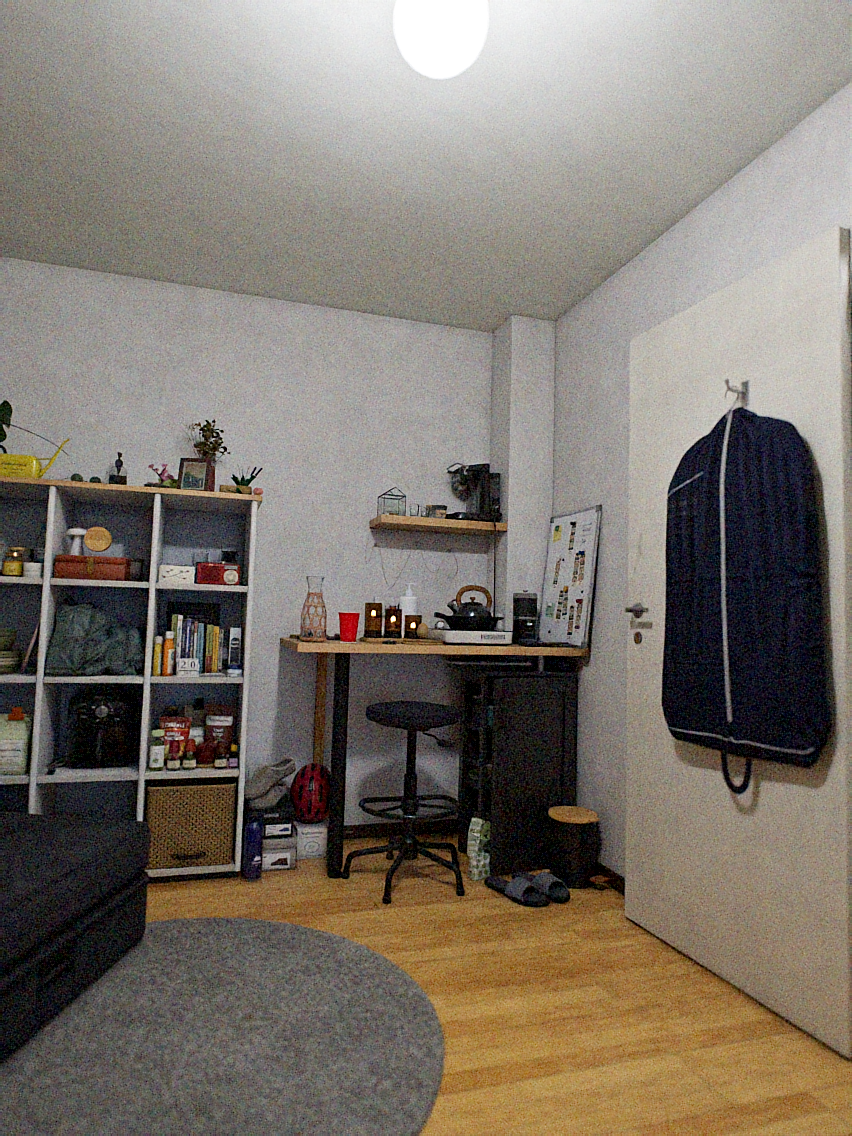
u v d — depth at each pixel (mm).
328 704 3228
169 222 2645
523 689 2879
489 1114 1450
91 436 3001
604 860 2791
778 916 1858
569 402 3251
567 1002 1886
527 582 3294
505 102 1979
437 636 2959
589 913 2467
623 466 2802
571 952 2172
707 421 2196
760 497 1879
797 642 1752
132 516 3011
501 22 1712
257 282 3108
